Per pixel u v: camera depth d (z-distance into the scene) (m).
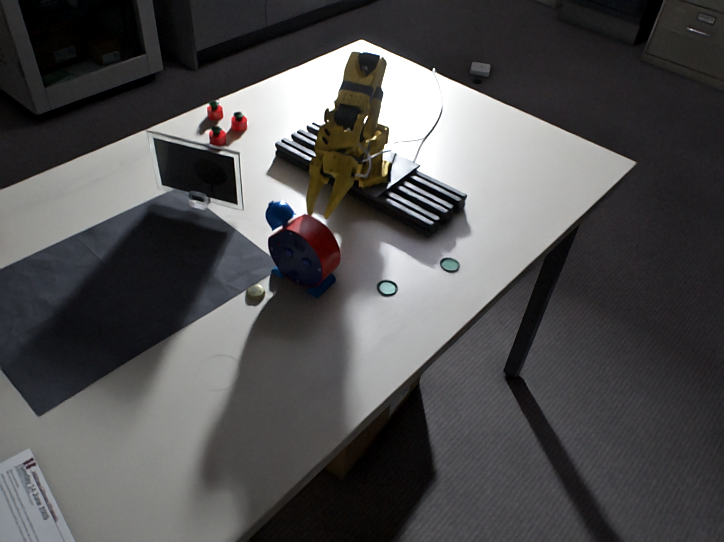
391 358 0.921
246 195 1.177
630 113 3.045
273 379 0.880
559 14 3.904
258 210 1.148
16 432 0.795
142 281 0.998
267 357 0.907
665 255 2.289
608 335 1.986
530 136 1.400
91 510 0.730
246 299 0.987
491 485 1.589
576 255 2.256
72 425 0.808
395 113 1.433
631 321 2.037
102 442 0.793
